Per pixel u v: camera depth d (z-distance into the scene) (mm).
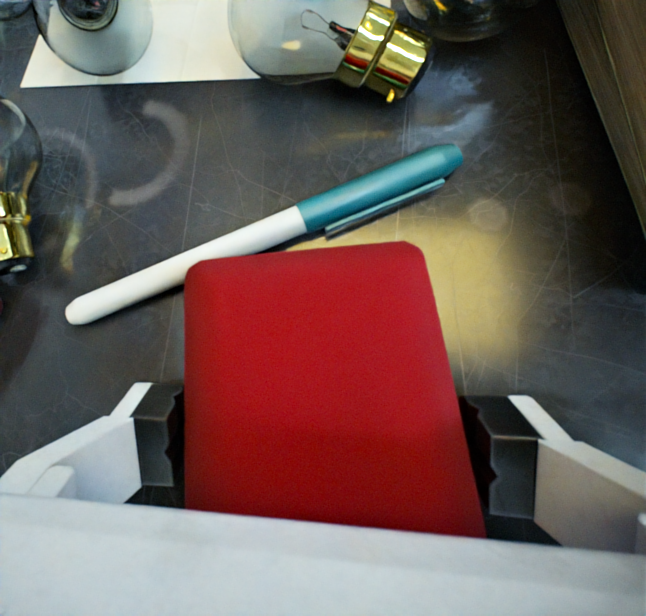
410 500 73
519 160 123
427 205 125
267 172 142
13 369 139
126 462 90
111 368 131
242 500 78
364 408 79
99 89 175
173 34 175
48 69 186
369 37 119
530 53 134
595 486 66
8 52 198
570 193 117
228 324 90
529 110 128
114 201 153
